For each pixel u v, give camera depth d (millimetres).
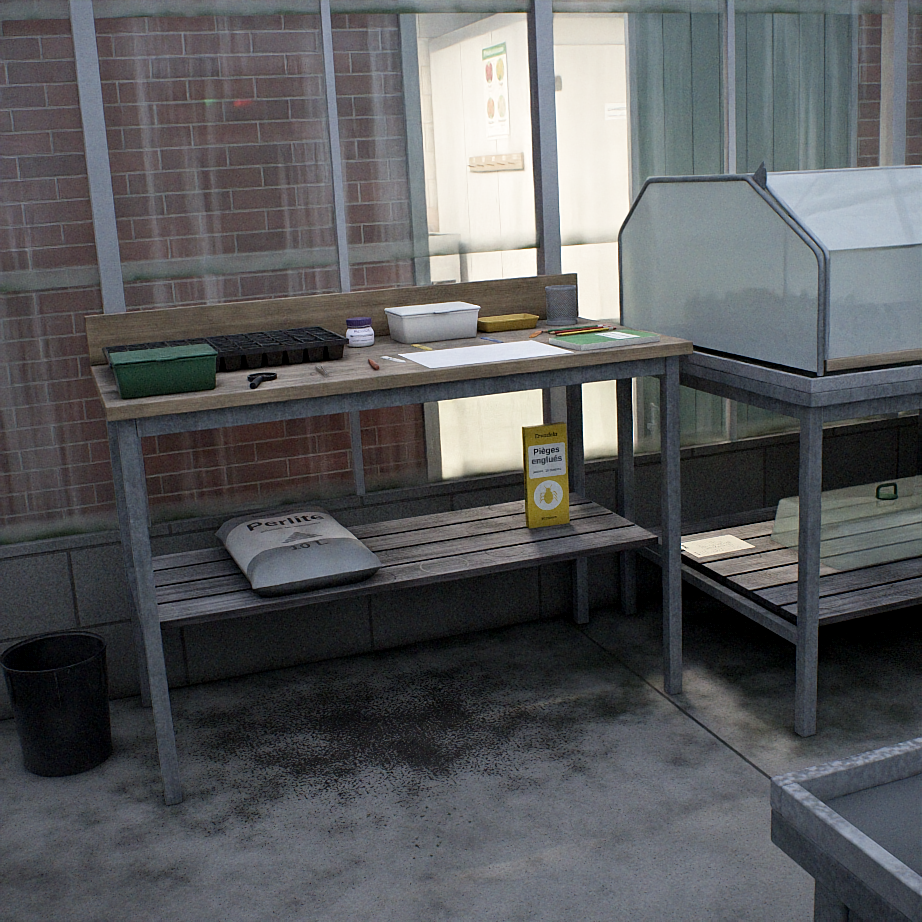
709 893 2077
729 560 3044
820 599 2739
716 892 2079
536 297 3159
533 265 7414
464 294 3086
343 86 4088
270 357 2611
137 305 3995
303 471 4318
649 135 4475
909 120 4933
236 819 2412
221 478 4217
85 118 2714
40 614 2907
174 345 2710
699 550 3136
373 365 2509
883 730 2631
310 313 2954
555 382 2600
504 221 7773
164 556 2877
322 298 2957
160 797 2515
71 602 2928
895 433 3724
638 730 2704
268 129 4029
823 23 4640
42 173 3806
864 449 3694
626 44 4369
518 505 3152
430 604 3275
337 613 3183
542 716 2802
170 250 3997
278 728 2812
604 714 2794
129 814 2451
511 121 7445
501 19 7371
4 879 2230
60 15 3728
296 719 2855
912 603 2714
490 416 6297
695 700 2839
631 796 2420
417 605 3261
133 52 3828
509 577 3344
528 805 2408
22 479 3977
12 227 3807
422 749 2671
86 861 2281
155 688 2418
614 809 2374
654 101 4454
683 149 4536
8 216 3796
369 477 4412
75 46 2675
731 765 2520
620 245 3194
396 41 4120
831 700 2794
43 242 3850
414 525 3023
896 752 895
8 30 3684
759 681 2921
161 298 4018
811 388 2401
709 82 4518
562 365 2560
